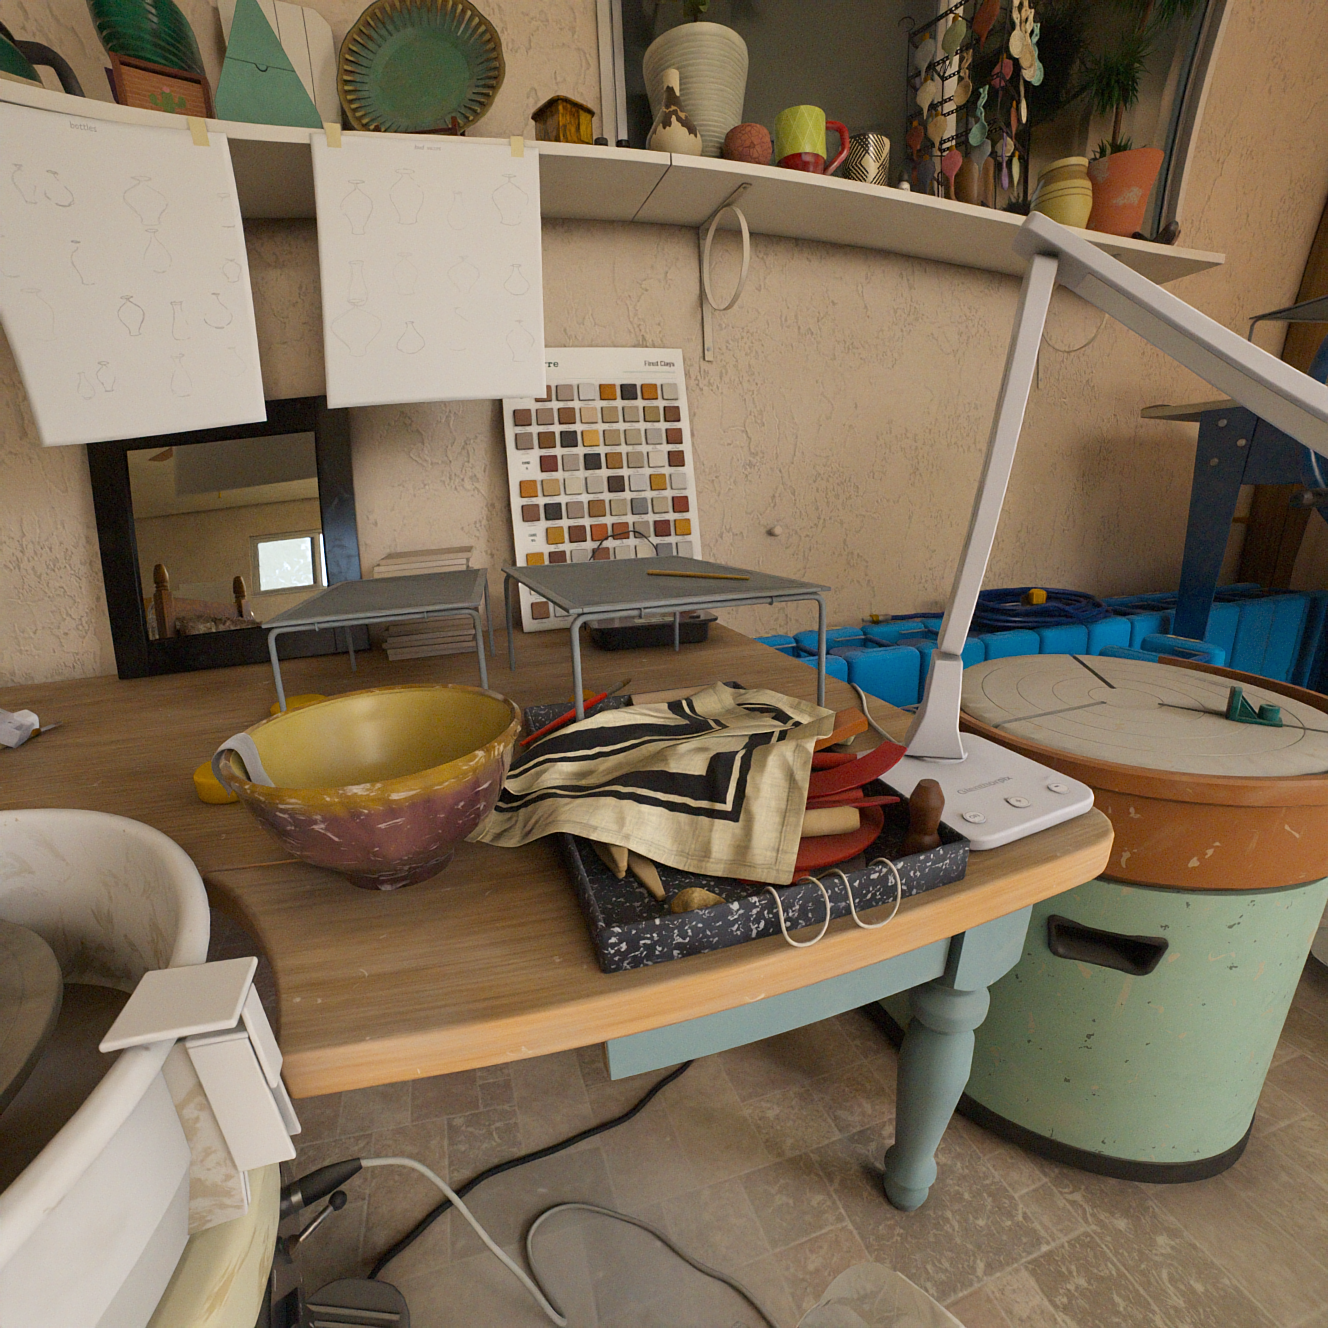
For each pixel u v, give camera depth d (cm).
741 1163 63.1
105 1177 18.8
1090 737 53.6
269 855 42.4
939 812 36.6
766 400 122.8
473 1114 70.4
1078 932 55.4
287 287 93.8
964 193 105.7
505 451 111.6
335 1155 64.1
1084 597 132.4
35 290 67.4
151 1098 21.1
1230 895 46.4
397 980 30.7
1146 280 35.9
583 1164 63.8
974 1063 63.0
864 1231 54.8
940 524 141.6
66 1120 29.7
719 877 38.6
